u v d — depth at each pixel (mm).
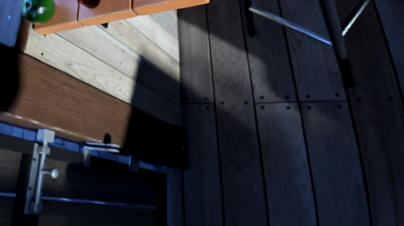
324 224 951
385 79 1001
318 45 1165
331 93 1082
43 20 719
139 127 1062
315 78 1130
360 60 1066
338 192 963
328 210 960
